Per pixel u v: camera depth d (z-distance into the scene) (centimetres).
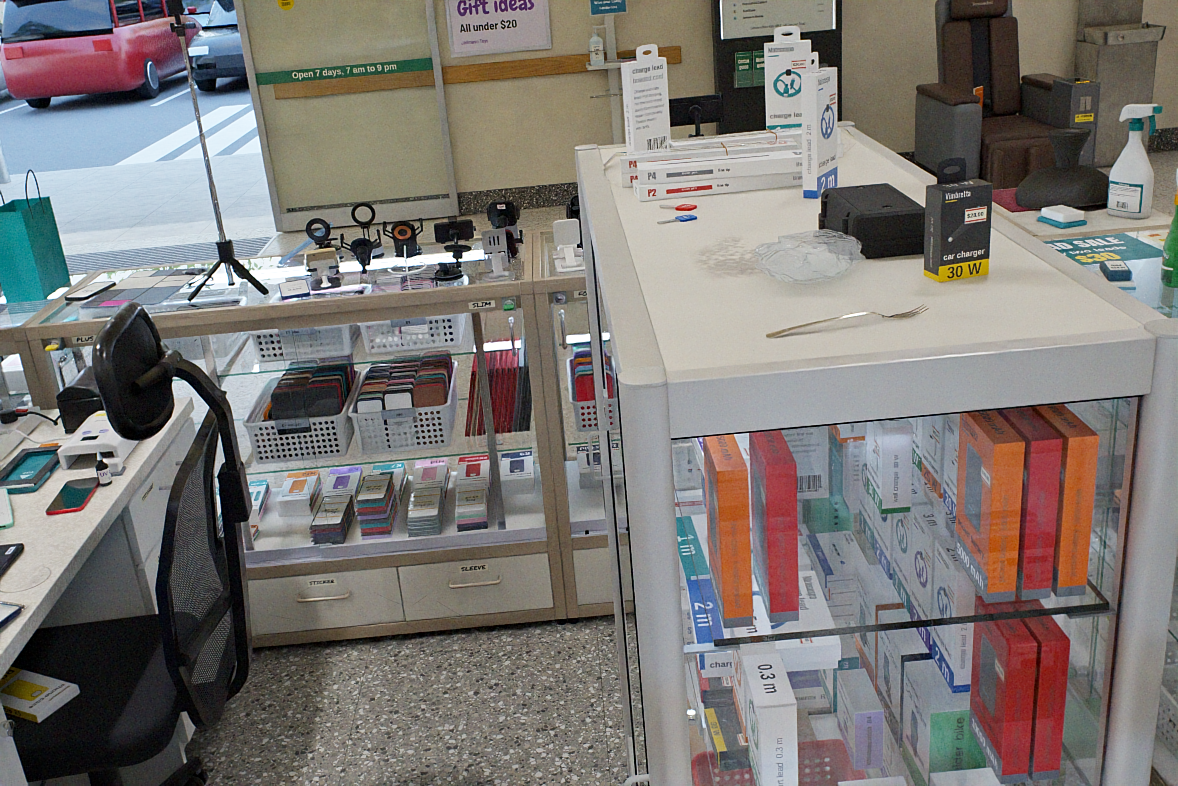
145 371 192.6
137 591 242.9
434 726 273.2
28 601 193.1
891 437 123.3
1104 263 237.8
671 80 755.7
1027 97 697.0
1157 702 108.8
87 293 293.4
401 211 771.4
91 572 240.8
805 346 101.2
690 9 740.1
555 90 755.1
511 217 308.8
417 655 301.1
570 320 549.6
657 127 183.1
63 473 241.6
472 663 295.7
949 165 113.8
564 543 299.4
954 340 99.5
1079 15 747.6
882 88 763.0
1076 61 757.8
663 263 129.6
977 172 652.1
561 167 773.6
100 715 204.0
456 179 773.7
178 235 795.0
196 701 197.7
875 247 124.0
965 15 693.4
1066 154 294.3
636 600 103.7
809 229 138.1
